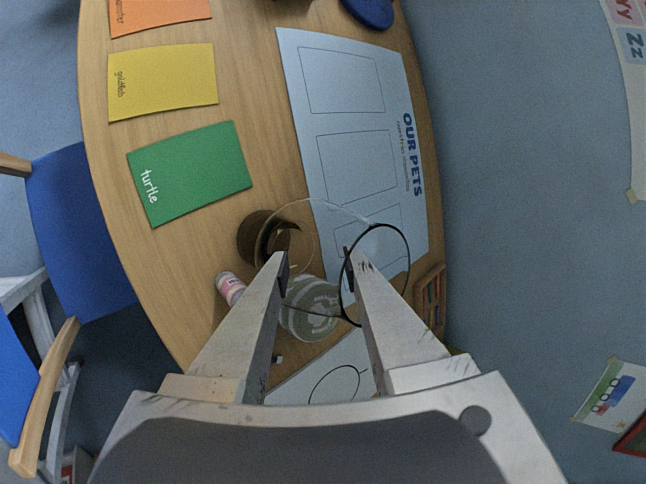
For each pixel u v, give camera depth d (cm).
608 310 28.9
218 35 21.1
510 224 45.1
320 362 37.3
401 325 8.1
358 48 33.3
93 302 37.4
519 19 24.5
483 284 55.4
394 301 9.5
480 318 59.0
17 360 12.2
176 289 23.7
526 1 21.1
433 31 39.1
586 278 32.9
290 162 30.0
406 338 7.4
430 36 40.2
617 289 26.8
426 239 51.9
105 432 63.3
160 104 19.4
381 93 37.7
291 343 34.1
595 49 16.3
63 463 39.4
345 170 35.3
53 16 27.2
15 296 26.9
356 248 15.0
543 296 42.5
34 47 27.7
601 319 30.6
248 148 26.5
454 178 52.3
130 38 15.2
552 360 42.6
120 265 41.0
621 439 19.5
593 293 31.9
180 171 22.2
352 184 36.5
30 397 11.6
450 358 6.0
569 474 34.0
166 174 21.3
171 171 21.6
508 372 55.0
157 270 22.2
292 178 30.5
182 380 5.7
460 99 43.0
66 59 40.7
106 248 38.8
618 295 26.6
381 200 40.9
